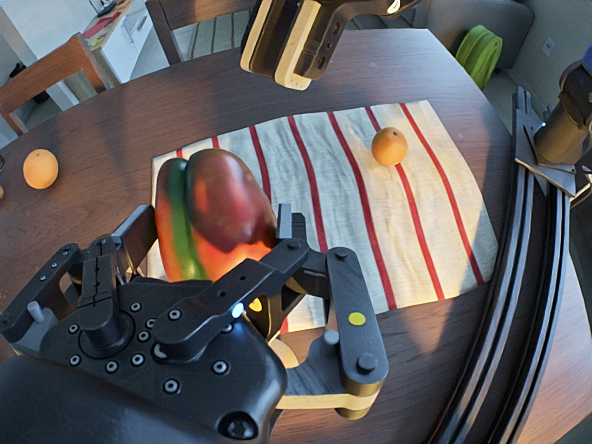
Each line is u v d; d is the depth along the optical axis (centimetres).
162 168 15.1
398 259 30.9
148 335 7.0
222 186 13.9
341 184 35.6
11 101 48.6
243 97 44.3
